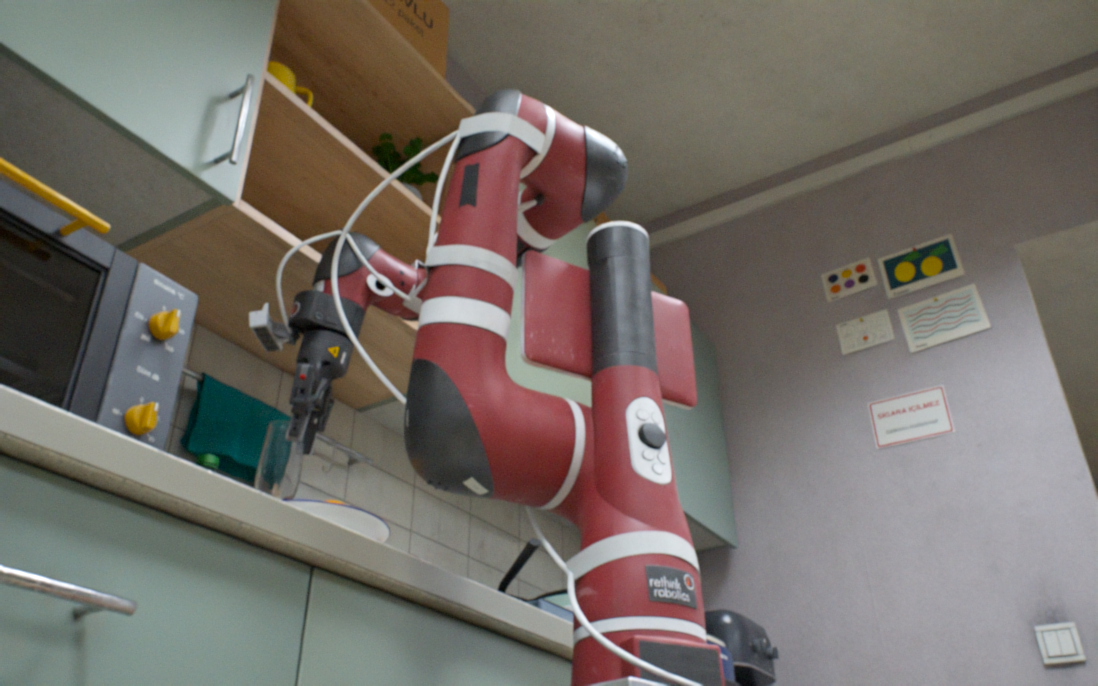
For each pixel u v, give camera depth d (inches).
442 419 41.24
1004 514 93.89
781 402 112.19
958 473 97.91
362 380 73.90
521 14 105.39
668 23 106.51
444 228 45.14
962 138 114.84
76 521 30.75
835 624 97.88
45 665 28.68
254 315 55.89
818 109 117.83
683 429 102.42
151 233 58.14
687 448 101.81
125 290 40.45
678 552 39.43
